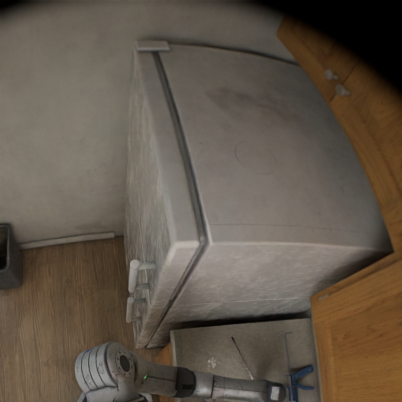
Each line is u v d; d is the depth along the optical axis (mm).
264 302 1100
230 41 683
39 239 2167
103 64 799
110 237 2278
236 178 592
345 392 711
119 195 1753
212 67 638
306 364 1326
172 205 580
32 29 573
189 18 590
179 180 588
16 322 2196
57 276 2243
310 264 706
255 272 755
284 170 603
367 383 620
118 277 2263
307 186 602
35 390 2156
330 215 597
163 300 954
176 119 621
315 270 754
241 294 963
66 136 1185
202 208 583
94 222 2047
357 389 660
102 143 1273
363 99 401
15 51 653
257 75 645
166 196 584
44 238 2166
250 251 616
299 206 594
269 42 656
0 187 1465
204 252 618
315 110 642
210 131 604
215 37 672
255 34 629
